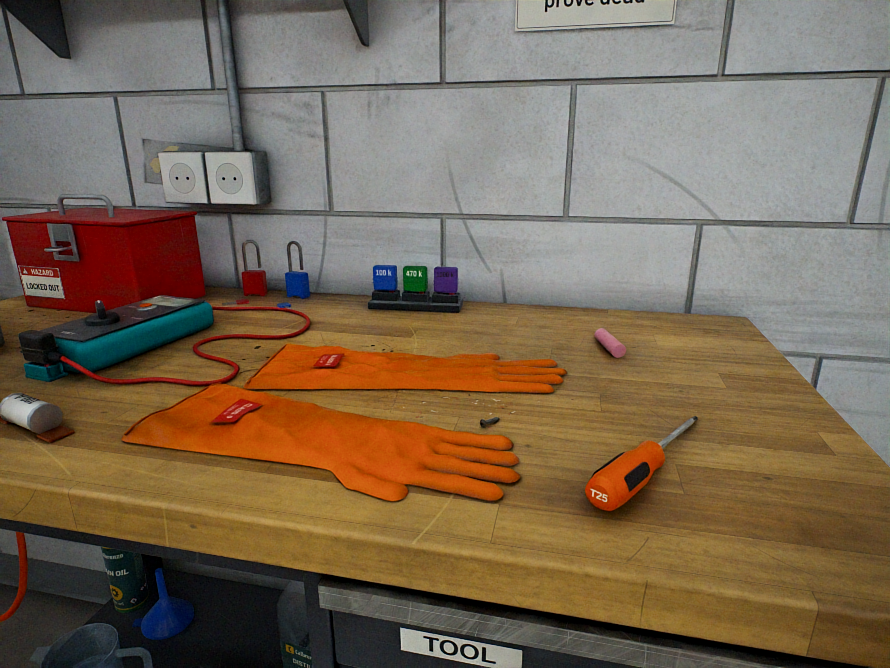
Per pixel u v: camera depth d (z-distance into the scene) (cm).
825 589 33.6
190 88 96.9
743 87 78.8
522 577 36.4
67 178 108.1
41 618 140.2
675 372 65.7
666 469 46.1
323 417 52.6
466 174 91.0
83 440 50.9
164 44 95.6
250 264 105.0
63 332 67.0
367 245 98.6
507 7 82.2
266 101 94.7
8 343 76.2
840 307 84.7
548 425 53.4
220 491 43.3
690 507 41.3
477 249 94.4
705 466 46.5
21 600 132.0
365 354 67.9
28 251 89.6
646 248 88.3
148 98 99.3
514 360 68.4
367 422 52.2
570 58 82.5
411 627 42.6
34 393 60.7
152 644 111.3
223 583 126.8
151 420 51.8
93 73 100.1
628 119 83.2
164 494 43.0
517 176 89.3
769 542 37.6
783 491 43.1
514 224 91.8
